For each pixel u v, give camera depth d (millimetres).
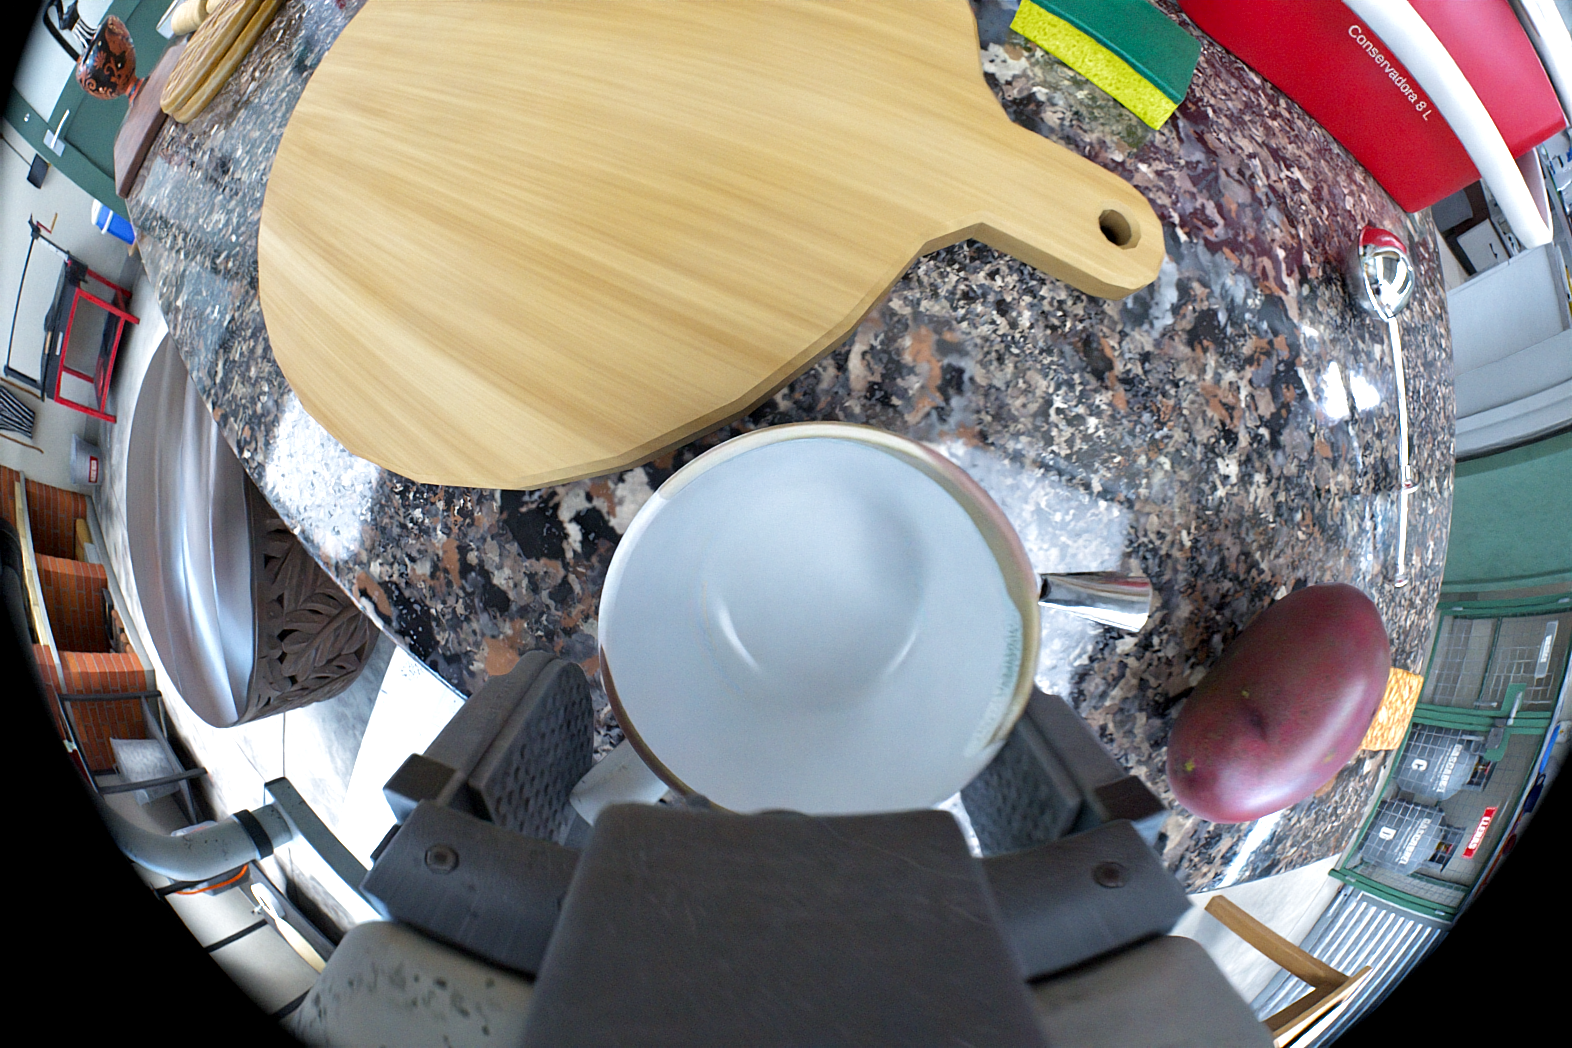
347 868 103
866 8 173
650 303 140
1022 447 149
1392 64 128
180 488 473
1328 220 182
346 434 125
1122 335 159
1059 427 151
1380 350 165
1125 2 176
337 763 717
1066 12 170
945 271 163
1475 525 532
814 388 152
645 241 145
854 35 168
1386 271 138
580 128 155
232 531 475
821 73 163
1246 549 141
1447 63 73
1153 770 120
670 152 153
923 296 160
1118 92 183
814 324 140
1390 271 136
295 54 197
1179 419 153
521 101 158
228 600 439
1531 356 332
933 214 150
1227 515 144
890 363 154
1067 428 151
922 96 162
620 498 141
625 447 130
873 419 150
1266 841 102
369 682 811
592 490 142
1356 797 99
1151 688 129
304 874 501
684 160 152
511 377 133
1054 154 158
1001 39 192
